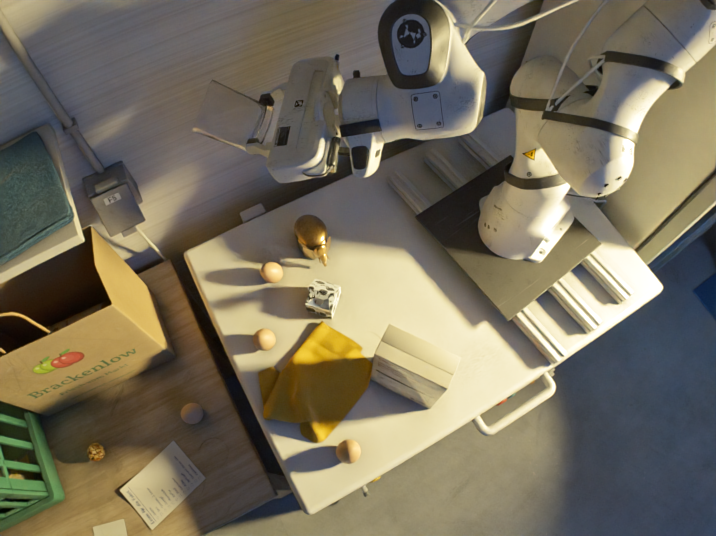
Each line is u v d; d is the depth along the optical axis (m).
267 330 0.913
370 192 1.105
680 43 0.567
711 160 0.819
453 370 0.735
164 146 0.889
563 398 1.750
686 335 1.862
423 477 1.625
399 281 1.009
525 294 0.960
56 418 0.961
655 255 1.059
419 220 1.032
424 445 0.868
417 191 1.071
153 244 1.040
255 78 0.872
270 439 0.866
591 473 1.629
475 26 0.548
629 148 0.647
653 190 0.982
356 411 0.890
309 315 0.972
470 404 0.899
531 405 0.913
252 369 0.922
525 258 0.991
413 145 1.347
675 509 1.563
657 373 1.792
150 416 0.973
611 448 1.667
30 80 0.637
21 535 0.850
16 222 0.610
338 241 1.048
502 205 0.911
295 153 0.614
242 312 0.972
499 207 0.925
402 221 1.073
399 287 1.003
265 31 0.796
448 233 1.019
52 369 0.808
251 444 0.955
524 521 1.559
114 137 0.809
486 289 0.963
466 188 1.070
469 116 0.574
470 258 0.993
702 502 1.570
